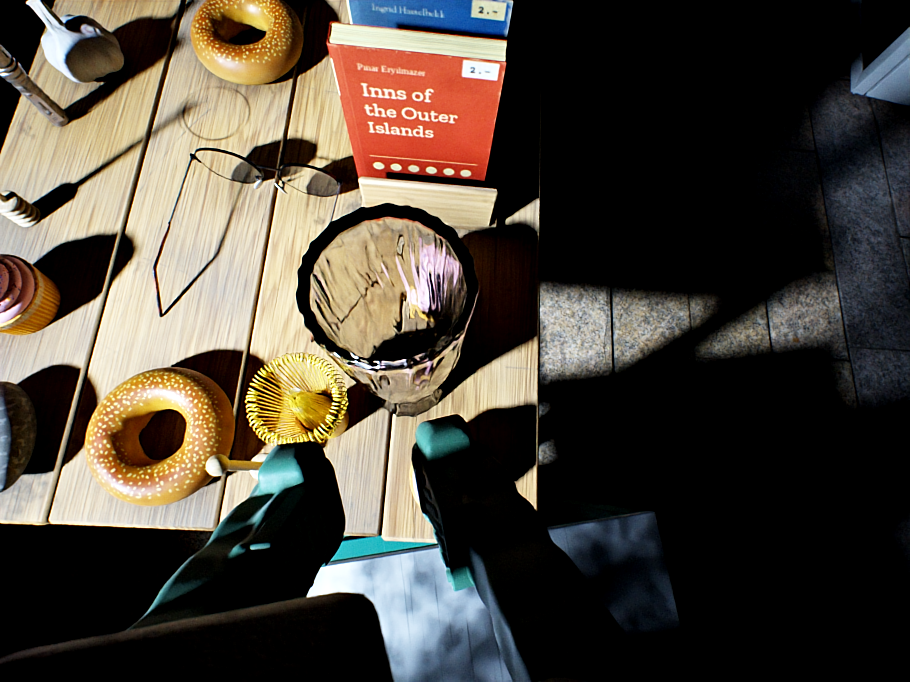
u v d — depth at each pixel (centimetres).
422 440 13.3
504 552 9.5
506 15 31.3
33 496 36.1
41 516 35.8
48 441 37.2
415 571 51.4
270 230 43.7
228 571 10.0
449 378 40.9
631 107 144.5
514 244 44.6
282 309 41.4
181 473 34.2
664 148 141.2
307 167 40.0
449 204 40.6
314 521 12.6
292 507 11.8
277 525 11.1
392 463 38.7
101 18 47.8
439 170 39.6
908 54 135.8
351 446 38.8
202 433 35.0
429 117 33.9
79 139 44.1
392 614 50.2
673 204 136.7
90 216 42.3
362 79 30.9
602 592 52.2
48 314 38.9
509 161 46.9
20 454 34.4
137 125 45.0
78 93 45.4
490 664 49.6
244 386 39.5
